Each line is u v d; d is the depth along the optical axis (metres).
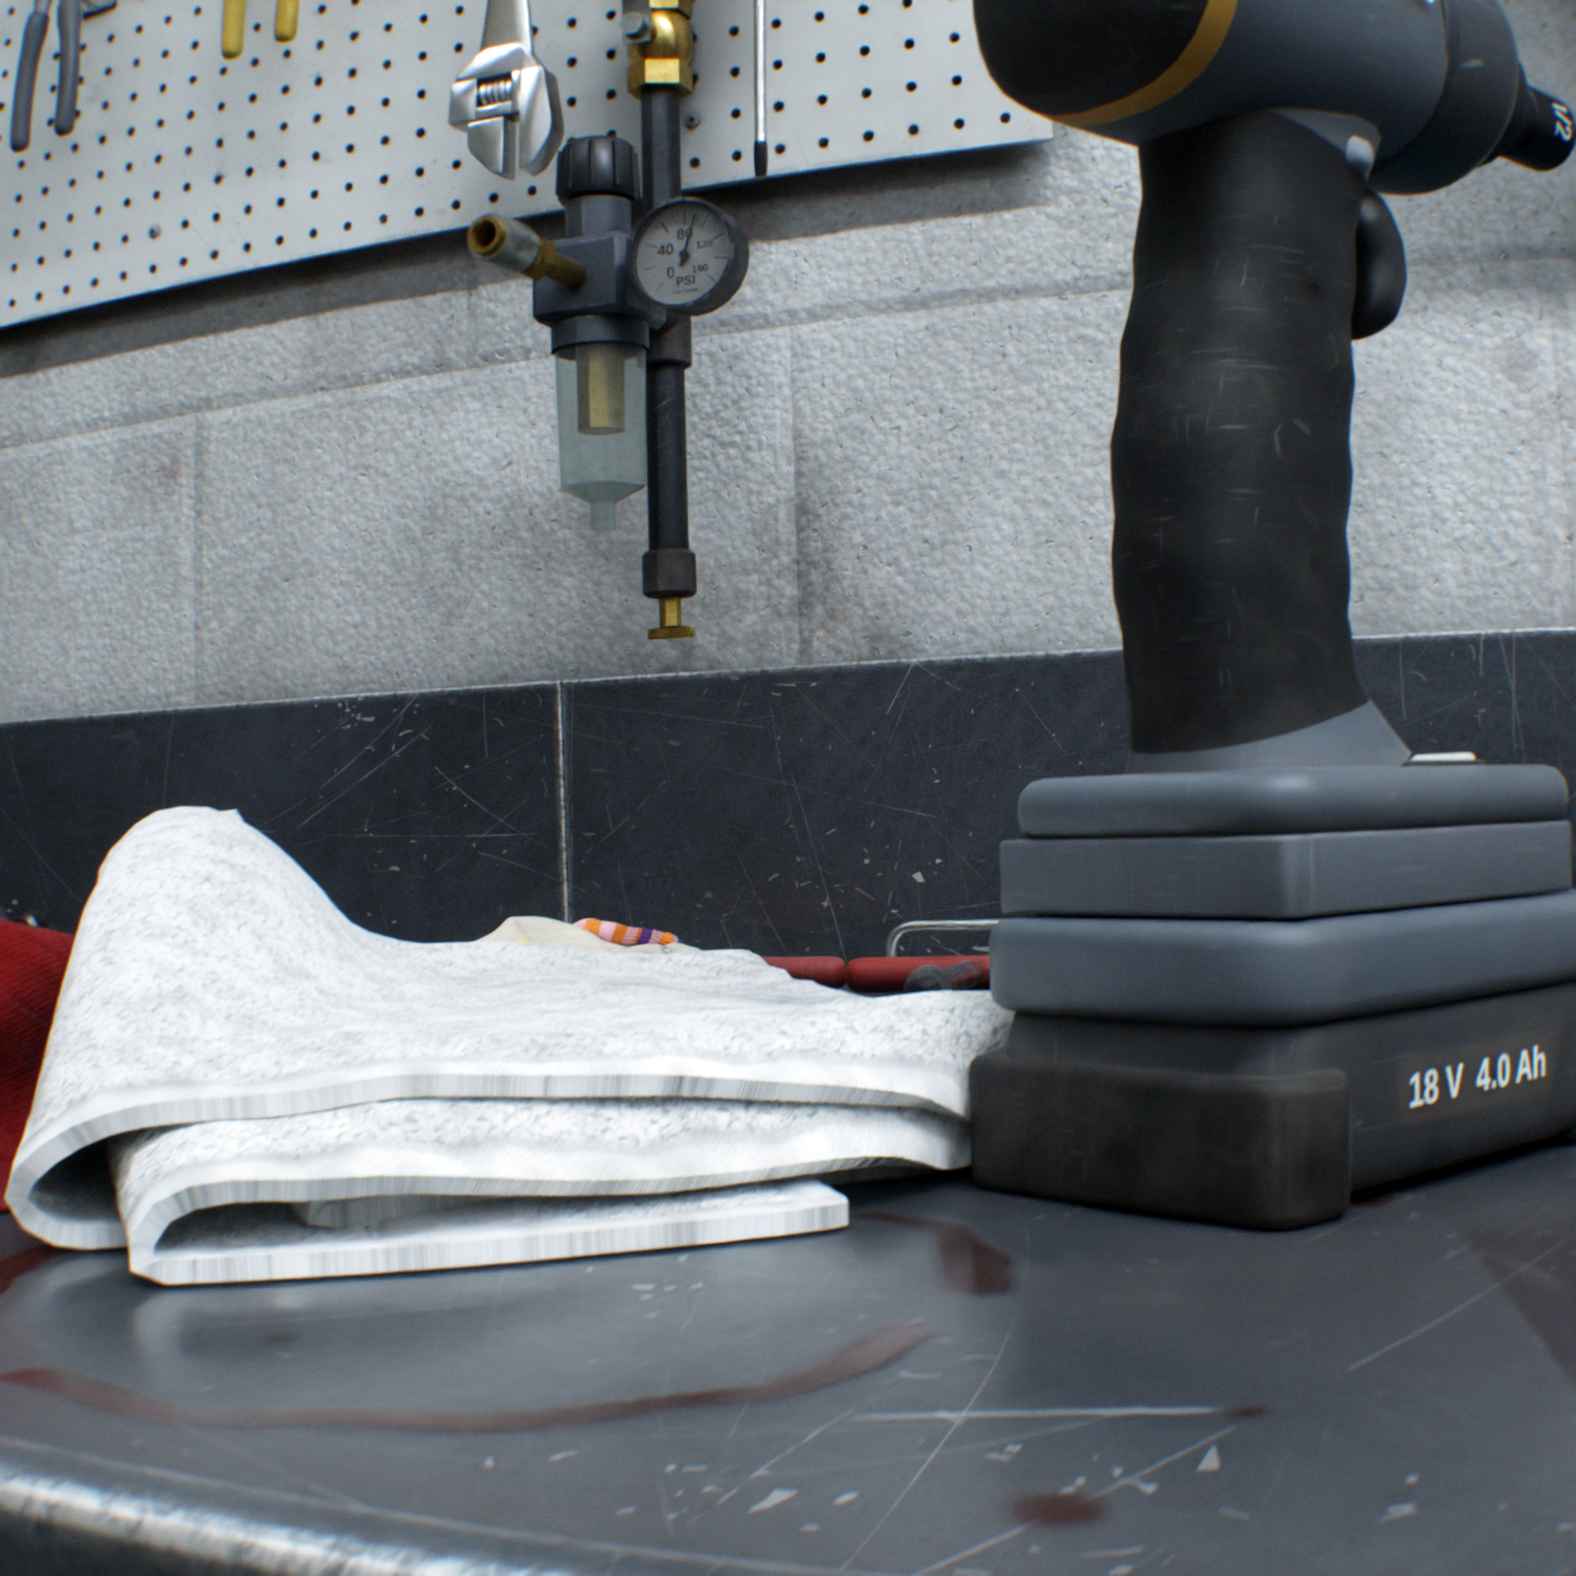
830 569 1.116
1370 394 1.011
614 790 1.136
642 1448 0.224
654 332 1.076
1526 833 0.376
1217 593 0.356
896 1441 0.224
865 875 1.085
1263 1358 0.251
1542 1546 0.174
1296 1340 0.259
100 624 1.298
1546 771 0.385
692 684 1.119
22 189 1.300
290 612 1.243
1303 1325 0.266
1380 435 1.010
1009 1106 0.372
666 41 1.079
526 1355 0.266
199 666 1.269
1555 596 0.979
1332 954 0.332
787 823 1.100
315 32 1.211
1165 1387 0.241
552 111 1.083
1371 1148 0.341
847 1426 0.231
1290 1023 0.332
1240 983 0.332
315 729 1.207
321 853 1.206
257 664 1.252
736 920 1.111
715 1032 0.372
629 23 1.063
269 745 1.219
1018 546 1.079
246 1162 0.312
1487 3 0.398
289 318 1.244
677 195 1.090
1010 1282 0.303
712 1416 0.237
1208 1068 0.339
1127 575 0.367
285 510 1.244
